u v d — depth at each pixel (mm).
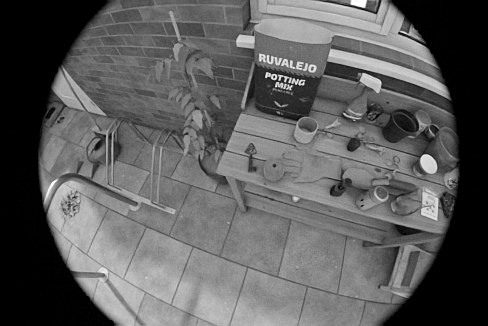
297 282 1246
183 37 846
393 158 700
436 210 594
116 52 1055
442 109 664
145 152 1795
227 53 862
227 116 1321
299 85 638
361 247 1315
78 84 1567
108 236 1439
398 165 690
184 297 1228
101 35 945
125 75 1246
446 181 631
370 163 702
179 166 1705
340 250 1319
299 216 1203
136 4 730
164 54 976
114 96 1570
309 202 1240
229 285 1258
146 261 1347
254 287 1245
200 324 1145
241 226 1441
